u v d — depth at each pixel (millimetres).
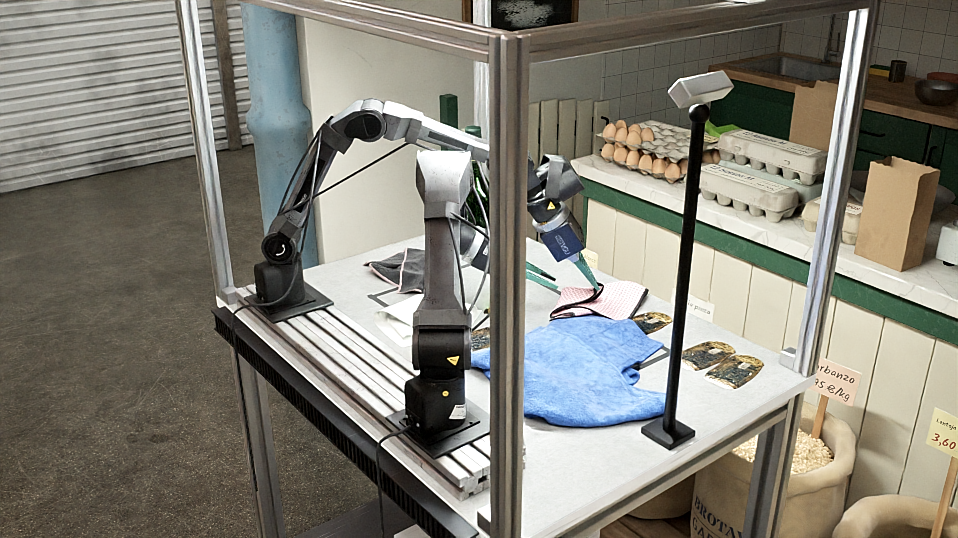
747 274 2233
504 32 886
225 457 2798
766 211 2136
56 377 3240
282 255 1590
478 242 1630
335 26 2882
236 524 2510
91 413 3024
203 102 1615
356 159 3101
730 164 2341
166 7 5301
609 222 2603
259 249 4323
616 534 2236
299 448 2841
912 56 3832
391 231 3298
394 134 1506
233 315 1619
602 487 1233
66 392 3146
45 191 5131
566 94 3603
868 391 2030
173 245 4376
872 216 1904
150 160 5555
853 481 2127
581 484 1240
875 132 3492
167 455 2807
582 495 1218
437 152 1342
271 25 2718
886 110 3419
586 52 922
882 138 3474
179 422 2976
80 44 5074
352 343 1529
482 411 1326
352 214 3167
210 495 2627
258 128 2840
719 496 1918
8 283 3984
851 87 1289
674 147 2451
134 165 5504
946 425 1754
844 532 1756
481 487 1223
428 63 3149
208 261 4195
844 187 1362
